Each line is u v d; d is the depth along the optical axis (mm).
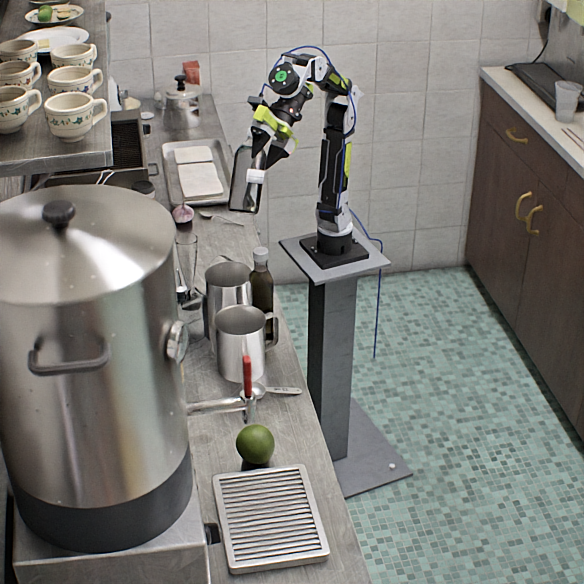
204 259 2267
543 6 3182
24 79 1623
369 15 3126
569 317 2835
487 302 3599
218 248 2310
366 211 3579
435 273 3771
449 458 2877
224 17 3033
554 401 3100
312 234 2542
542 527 2622
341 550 1509
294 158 3389
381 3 3109
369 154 3440
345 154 2272
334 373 2644
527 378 3206
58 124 1470
